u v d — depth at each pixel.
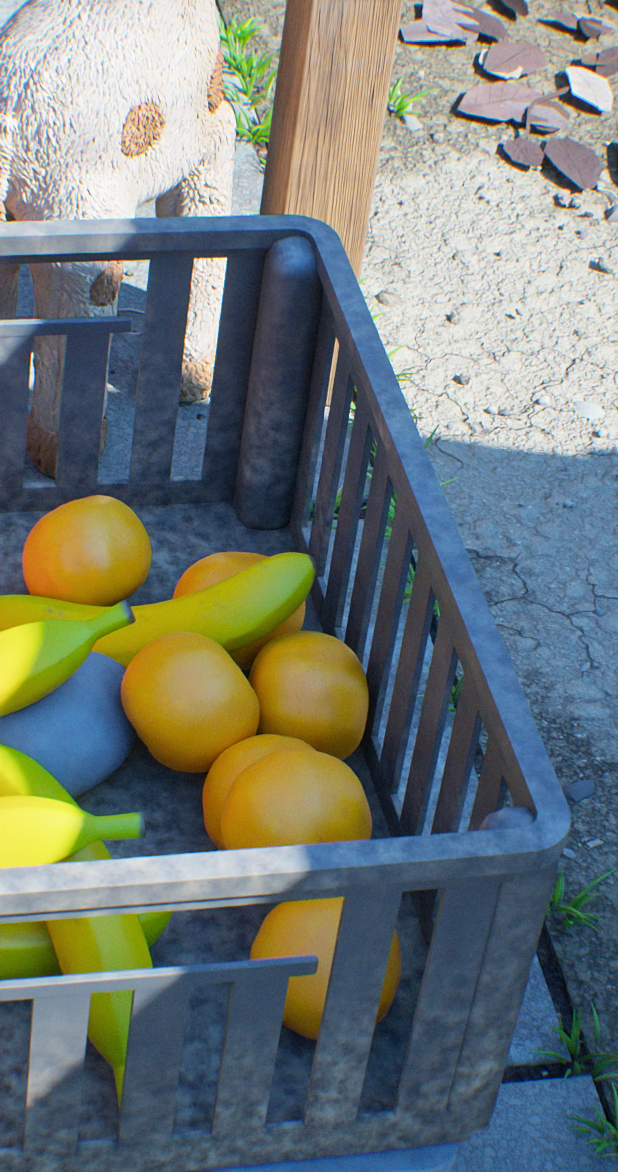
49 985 0.934
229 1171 1.028
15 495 1.295
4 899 0.896
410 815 1.136
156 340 1.254
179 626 1.172
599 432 1.712
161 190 1.527
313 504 1.629
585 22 2.124
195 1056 1.059
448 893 0.949
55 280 1.509
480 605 1.038
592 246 1.890
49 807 1.029
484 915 0.962
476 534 1.623
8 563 1.272
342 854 0.928
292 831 1.050
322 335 1.236
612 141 2.003
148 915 1.081
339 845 0.931
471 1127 1.044
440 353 1.766
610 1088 1.304
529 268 1.861
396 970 1.057
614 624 1.576
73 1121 0.988
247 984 0.958
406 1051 1.009
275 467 1.287
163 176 1.519
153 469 1.304
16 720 1.126
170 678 1.126
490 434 1.703
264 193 1.634
